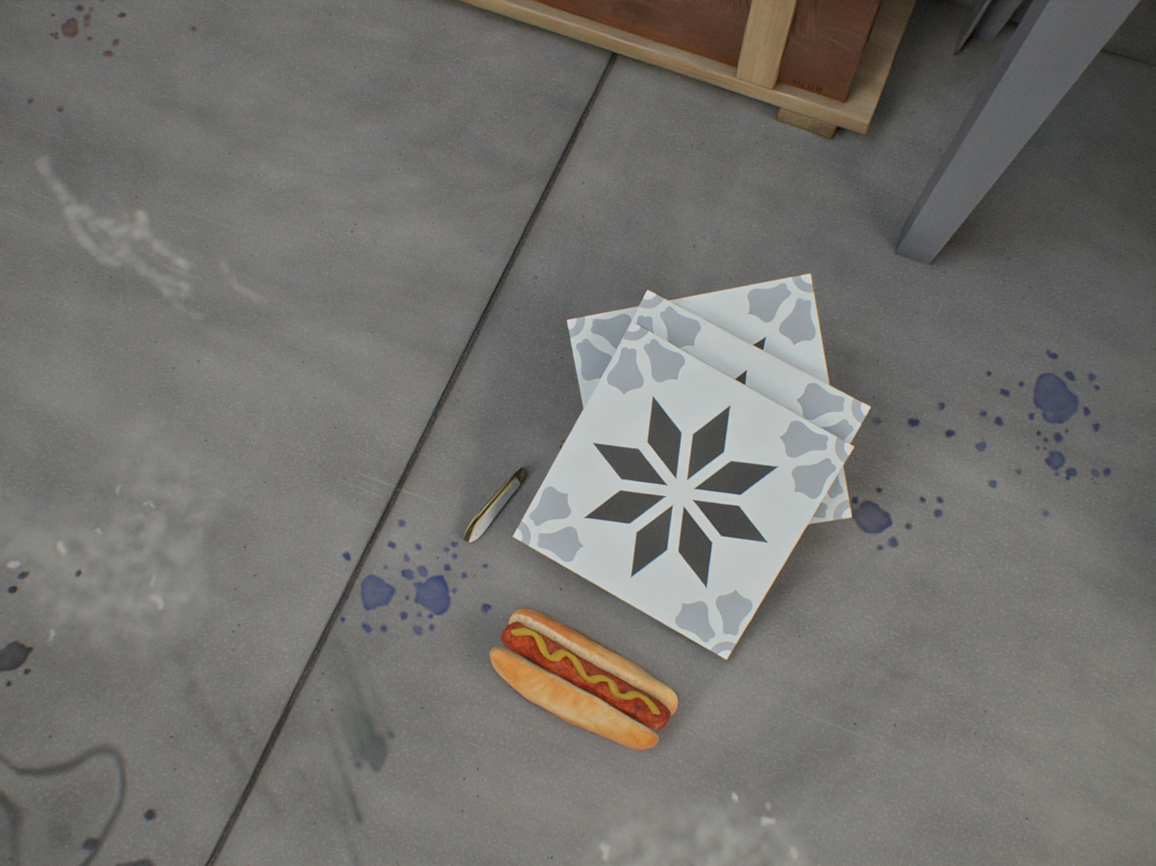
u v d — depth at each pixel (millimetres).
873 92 1232
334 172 1217
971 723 1009
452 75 1273
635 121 1257
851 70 1186
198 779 969
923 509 1087
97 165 1210
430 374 1126
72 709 988
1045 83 984
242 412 1104
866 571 1061
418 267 1174
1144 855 970
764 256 1193
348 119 1245
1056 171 1249
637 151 1241
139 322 1138
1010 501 1093
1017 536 1080
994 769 994
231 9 1300
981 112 1028
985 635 1041
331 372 1124
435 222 1196
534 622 986
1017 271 1196
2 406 1098
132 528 1054
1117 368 1155
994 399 1136
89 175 1205
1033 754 1000
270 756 978
